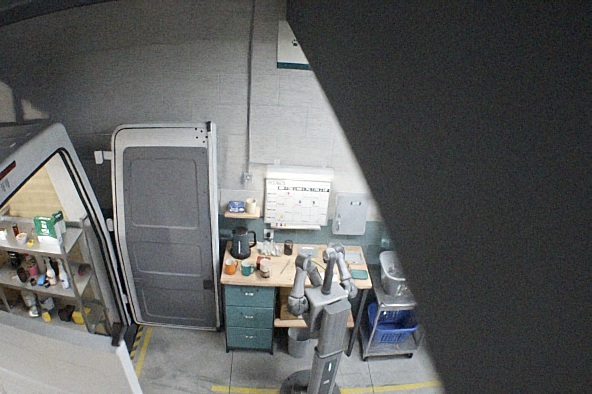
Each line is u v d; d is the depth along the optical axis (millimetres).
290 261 3122
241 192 3097
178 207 2881
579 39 62
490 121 114
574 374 62
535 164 89
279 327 3666
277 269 3026
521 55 91
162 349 3298
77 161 2616
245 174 2980
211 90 2686
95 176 3001
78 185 2658
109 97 2674
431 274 164
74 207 2806
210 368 3179
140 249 3066
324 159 2963
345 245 3359
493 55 108
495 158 112
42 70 2509
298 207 3151
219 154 2937
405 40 199
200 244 3039
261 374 3170
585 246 66
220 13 2411
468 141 132
